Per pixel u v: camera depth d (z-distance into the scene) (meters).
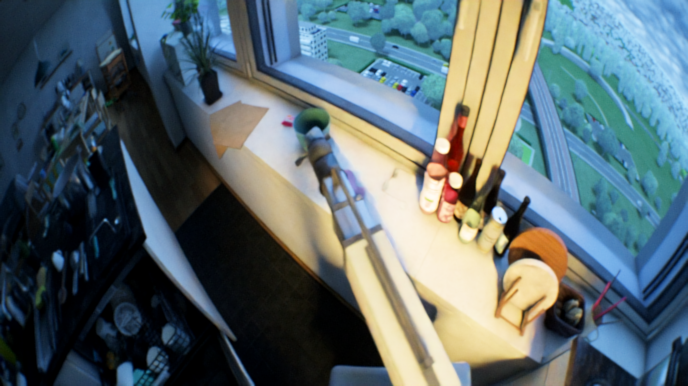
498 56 0.564
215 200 1.853
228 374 0.840
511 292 0.652
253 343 1.258
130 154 2.291
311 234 1.180
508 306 0.667
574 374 0.333
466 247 0.803
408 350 0.394
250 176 1.368
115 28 3.365
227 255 1.580
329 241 1.083
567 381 0.341
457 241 0.819
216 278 1.479
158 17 1.544
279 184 1.073
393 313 0.435
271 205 1.365
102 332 0.590
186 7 1.287
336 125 1.181
